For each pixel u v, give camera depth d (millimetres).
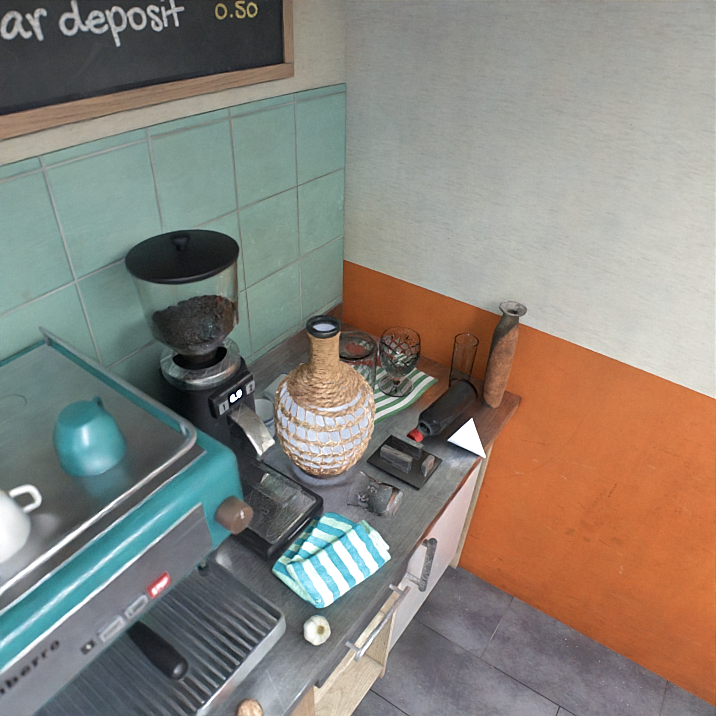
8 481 603
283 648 907
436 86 1160
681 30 848
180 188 1006
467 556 1981
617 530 1499
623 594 1609
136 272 784
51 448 649
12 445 649
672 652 1607
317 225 1420
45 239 821
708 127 897
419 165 1291
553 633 1824
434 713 1609
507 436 1571
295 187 1285
